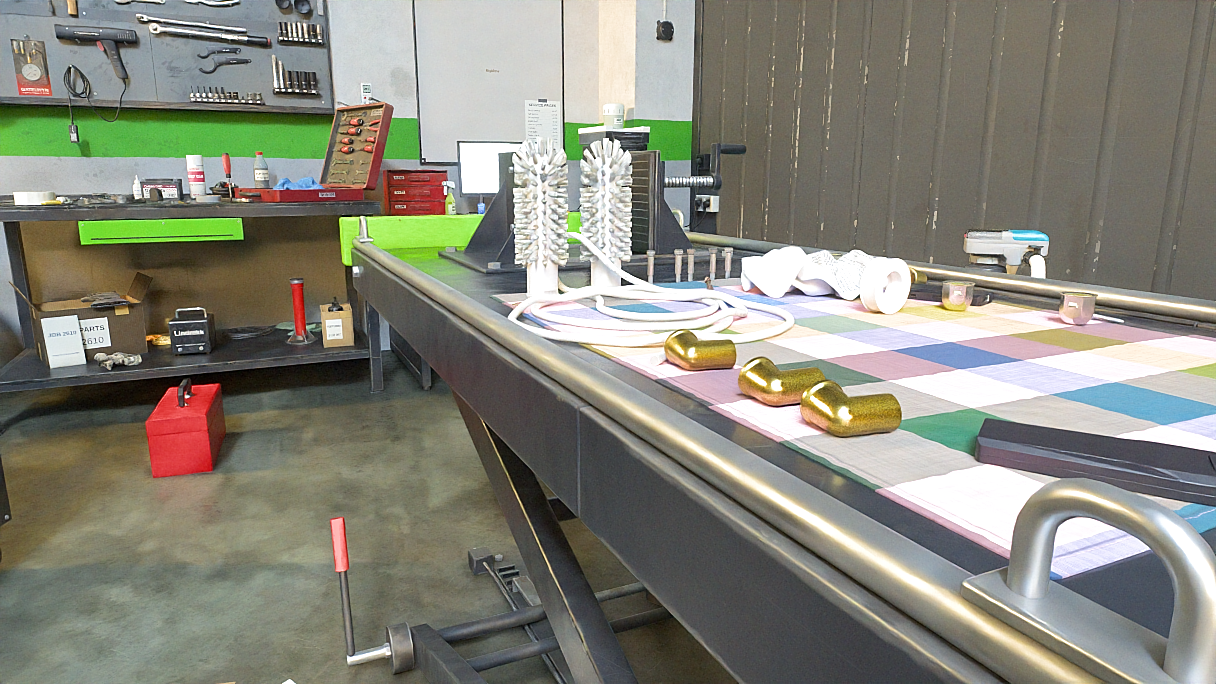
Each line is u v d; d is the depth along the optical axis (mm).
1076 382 519
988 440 371
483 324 641
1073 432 380
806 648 274
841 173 3218
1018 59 2448
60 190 3452
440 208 3913
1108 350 612
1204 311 711
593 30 4356
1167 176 2084
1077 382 519
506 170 1294
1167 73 2062
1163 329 696
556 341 647
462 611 1704
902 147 2909
